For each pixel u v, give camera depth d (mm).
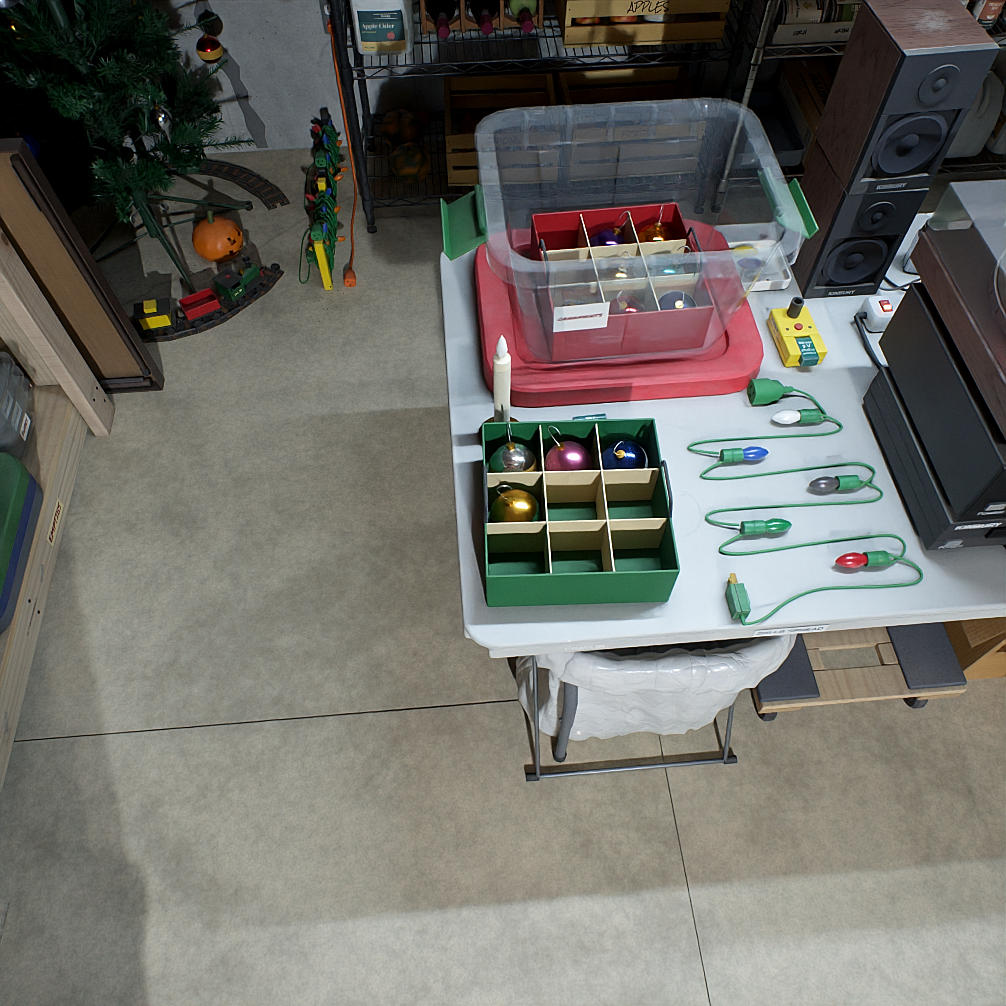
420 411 2165
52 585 1893
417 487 2035
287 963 1480
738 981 1462
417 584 1890
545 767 1665
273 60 2526
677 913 1521
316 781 1652
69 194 2067
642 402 1229
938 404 1028
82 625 1838
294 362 2260
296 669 1780
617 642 1041
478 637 1026
